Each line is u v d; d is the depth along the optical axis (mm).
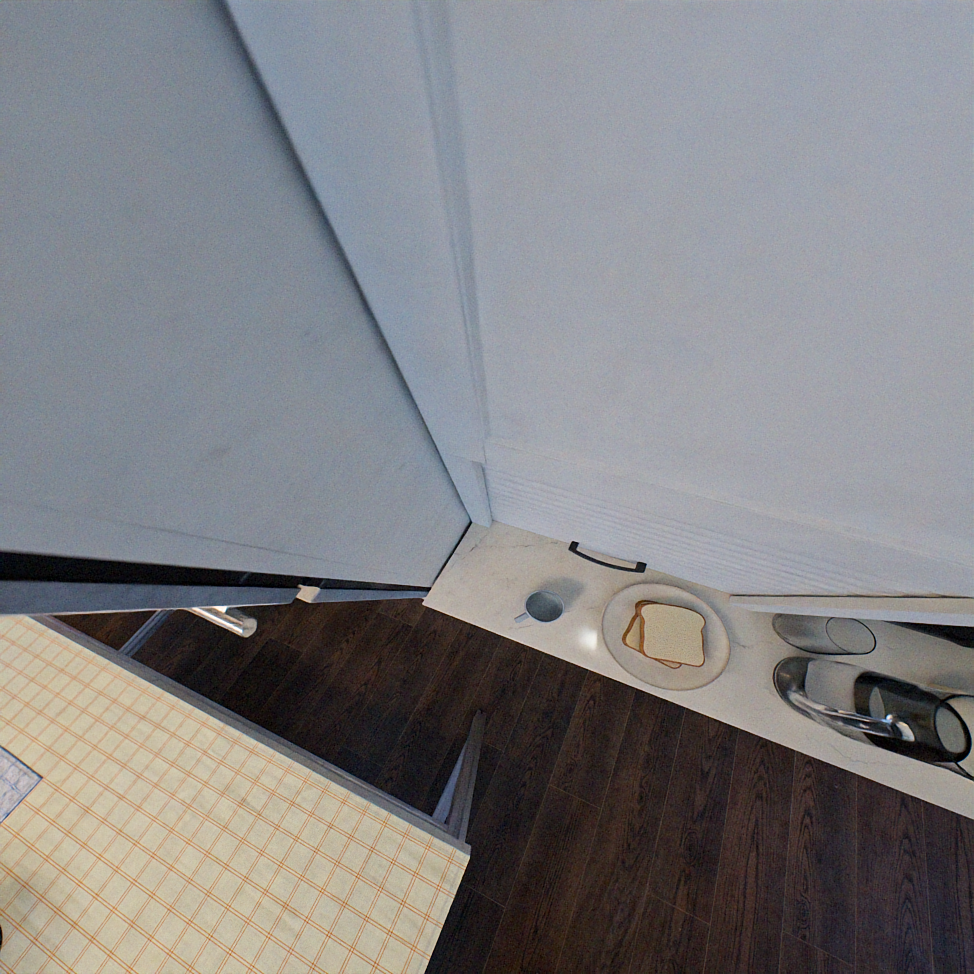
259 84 105
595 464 275
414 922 521
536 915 987
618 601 606
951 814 1050
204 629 1458
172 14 85
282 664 1370
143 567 185
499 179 110
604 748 1178
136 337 106
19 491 99
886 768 483
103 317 98
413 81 89
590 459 274
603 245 118
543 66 83
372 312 192
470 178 112
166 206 99
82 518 115
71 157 81
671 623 567
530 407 231
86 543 119
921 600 329
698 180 93
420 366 216
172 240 103
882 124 75
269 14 86
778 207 93
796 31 68
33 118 74
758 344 133
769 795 1094
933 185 80
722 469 223
